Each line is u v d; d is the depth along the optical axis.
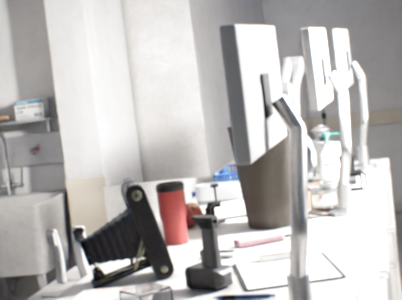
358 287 2.245
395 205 9.344
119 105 5.642
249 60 1.823
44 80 5.480
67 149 5.284
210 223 2.343
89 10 5.286
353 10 9.251
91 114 5.239
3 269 5.066
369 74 9.283
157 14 5.827
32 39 5.470
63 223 5.328
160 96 5.873
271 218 3.070
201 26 6.676
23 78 5.503
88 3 5.281
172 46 5.829
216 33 7.144
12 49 5.498
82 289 2.540
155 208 4.698
